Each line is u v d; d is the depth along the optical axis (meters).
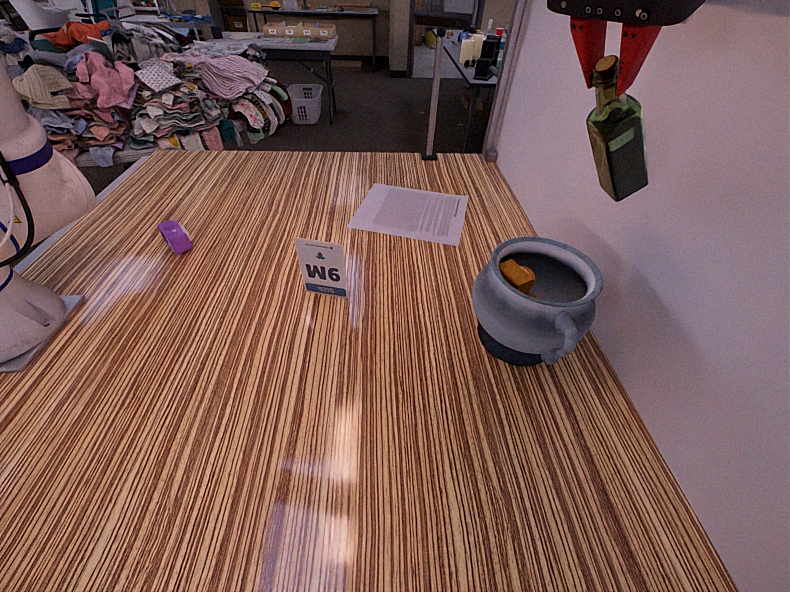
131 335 0.674
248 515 0.465
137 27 1.940
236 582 0.416
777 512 0.381
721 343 0.442
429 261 0.861
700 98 0.469
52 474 0.495
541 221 0.931
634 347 0.593
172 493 0.482
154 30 1.994
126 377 0.609
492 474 0.510
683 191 0.496
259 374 0.620
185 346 0.659
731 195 0.428
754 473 0.404
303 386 0.605
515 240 0.622
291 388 0.602
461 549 0.445
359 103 4.347
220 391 0.594
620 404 0.596
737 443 0.423
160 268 0.816
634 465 0.525
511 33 1.036
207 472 0.502
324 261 0.693
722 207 0.440
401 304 0.753
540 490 0.497
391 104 4.352
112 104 1.433
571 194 0.785
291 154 1.290
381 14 5.499
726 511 0.437
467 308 0.749
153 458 0.514
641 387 0.578
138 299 0.743
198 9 6.154
